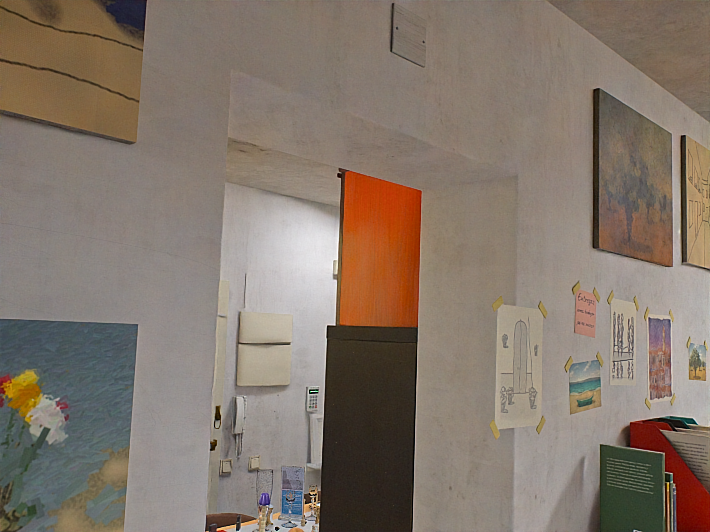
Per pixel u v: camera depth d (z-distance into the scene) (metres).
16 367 0.753
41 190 0.800
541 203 1.643
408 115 1.295
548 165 1.677
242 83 1.051
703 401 2.400
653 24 1.814
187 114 0.946
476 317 1.614
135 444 0.869
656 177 2.132
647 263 2.095
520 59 1.604
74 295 0.822
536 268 1.612
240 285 3.989
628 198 1.970
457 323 1.653
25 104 0.774
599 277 1.851
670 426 1.938
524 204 1.586
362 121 1.217
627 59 2.044
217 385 3.830
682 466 1.800
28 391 0.761
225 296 3.896
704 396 2.410
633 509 1.661
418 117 1.316
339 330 1.973
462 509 1.589
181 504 0.912
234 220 3.980
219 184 0.979
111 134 0.846
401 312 1.850
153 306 0.896
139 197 0.889
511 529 1.491
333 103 1.152
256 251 4.085
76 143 0.832
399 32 1.275
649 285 2.099
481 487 1.557
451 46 1.406
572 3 1.718
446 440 1.642
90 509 0.805
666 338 2.175
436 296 1.709
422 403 1.708
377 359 1.851
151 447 0.884
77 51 0.820
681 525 1.788
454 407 1.635
